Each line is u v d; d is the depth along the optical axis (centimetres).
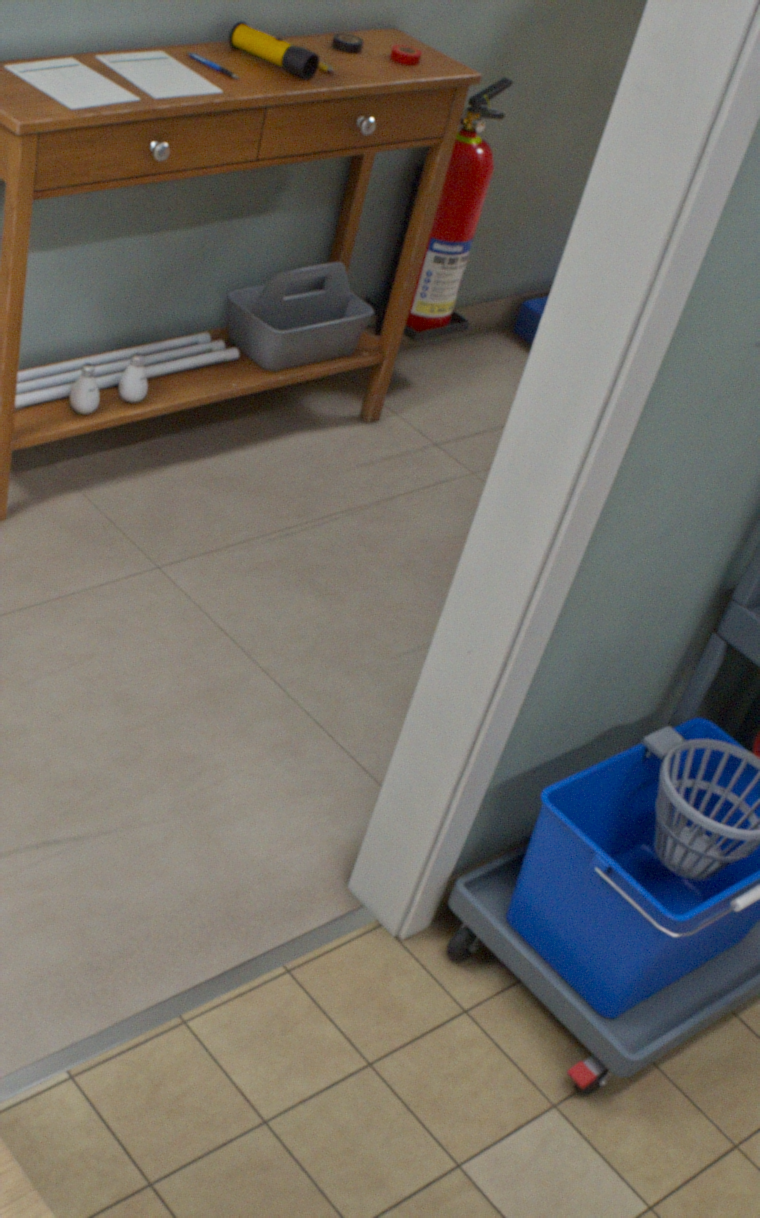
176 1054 214.5
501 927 220.3
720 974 223.6
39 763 252.5
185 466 323.9
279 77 272.1
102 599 286.6
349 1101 212.9
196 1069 213.1
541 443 176.5
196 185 303.6
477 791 214.7
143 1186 198.6
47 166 249.7
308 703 273.5
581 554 185.5
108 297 310.3
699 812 222.7
